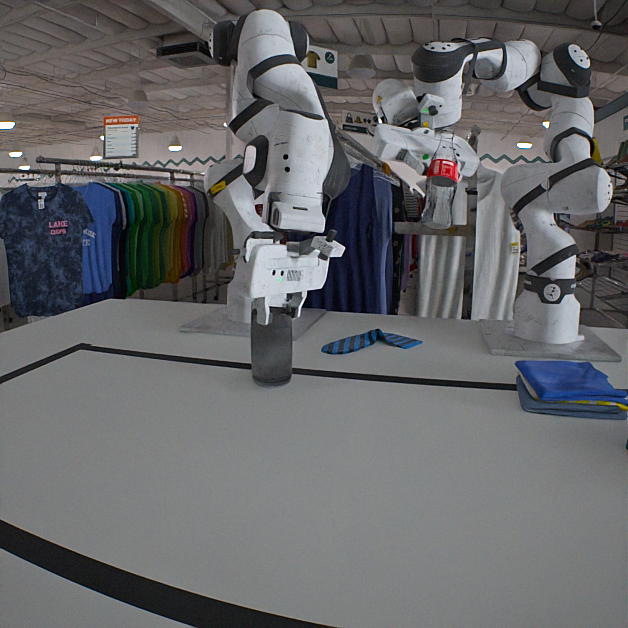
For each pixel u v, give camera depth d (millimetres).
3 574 321
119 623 291
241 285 664
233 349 977
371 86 14829
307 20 9323
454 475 502
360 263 1788
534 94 1057
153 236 2951
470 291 1782
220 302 5475
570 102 978
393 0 7825
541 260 957
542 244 950
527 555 360
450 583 338
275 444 583
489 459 531
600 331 1098
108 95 15391
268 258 672
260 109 1038
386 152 775
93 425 614
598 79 10519
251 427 629
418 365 877
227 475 509
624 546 349
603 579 315
